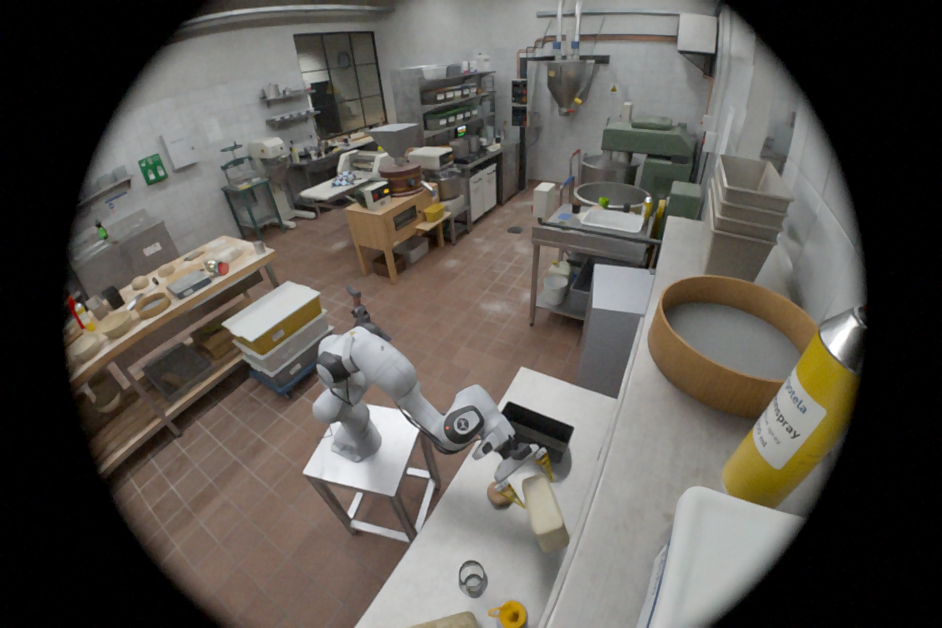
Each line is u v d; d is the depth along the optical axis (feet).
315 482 4.615
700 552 0.688
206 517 6.087
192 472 6.882
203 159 14.535
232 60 14.126
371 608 2.764
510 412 4.214
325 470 4.547
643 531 0.975
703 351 1.478
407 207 11.964
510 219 16.447
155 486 6.556
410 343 9.880
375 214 11.003
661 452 1.177
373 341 3.077
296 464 7.042
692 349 1.277
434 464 6.013
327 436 4.957
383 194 11.250
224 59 13.798
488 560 3.056
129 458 7.091
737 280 1.622
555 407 4.395
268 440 7.536
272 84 15.578
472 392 3.121
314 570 5.378
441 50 19.322
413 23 19.115
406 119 16.041
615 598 0.840
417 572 3.003
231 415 8.143
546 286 9.391
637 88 15.694
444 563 3.057
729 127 5.815
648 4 13.372
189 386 7.849
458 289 11.941
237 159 14.785
